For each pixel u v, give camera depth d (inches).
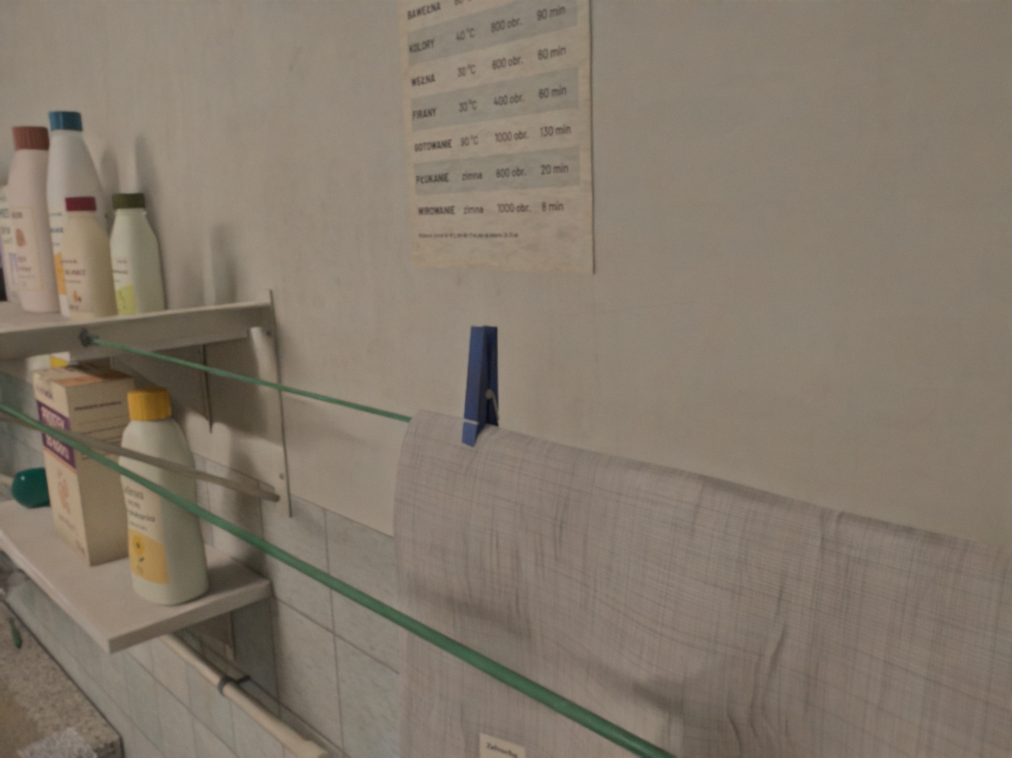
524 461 14.92
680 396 22.21
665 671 12.55
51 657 78.46
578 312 24.34
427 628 8.71
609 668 13.67
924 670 9.99
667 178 21.44
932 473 17.83
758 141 19.49
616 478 13.50
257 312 37.88
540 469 14.65
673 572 12.46
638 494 13.13
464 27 25.77
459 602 16.32
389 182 29.83
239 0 35.29
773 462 20.53
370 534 34.46
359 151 30.83
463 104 26.34
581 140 23.17
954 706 9.73
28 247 45.41
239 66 36.15
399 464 17.22
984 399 16.87
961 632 9.70
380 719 36.25
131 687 61.72
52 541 47.97
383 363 31.86
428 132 27.77
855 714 10.78
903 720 10.22
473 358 15.82
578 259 23.93
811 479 19.87
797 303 19.42
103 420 43.65
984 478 17.10
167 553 38.85
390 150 29.50
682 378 22.07
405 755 18.58
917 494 18.13
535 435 26.46
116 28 44.91
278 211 35.70
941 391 17.44
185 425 46.66
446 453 16.26
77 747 55.50
